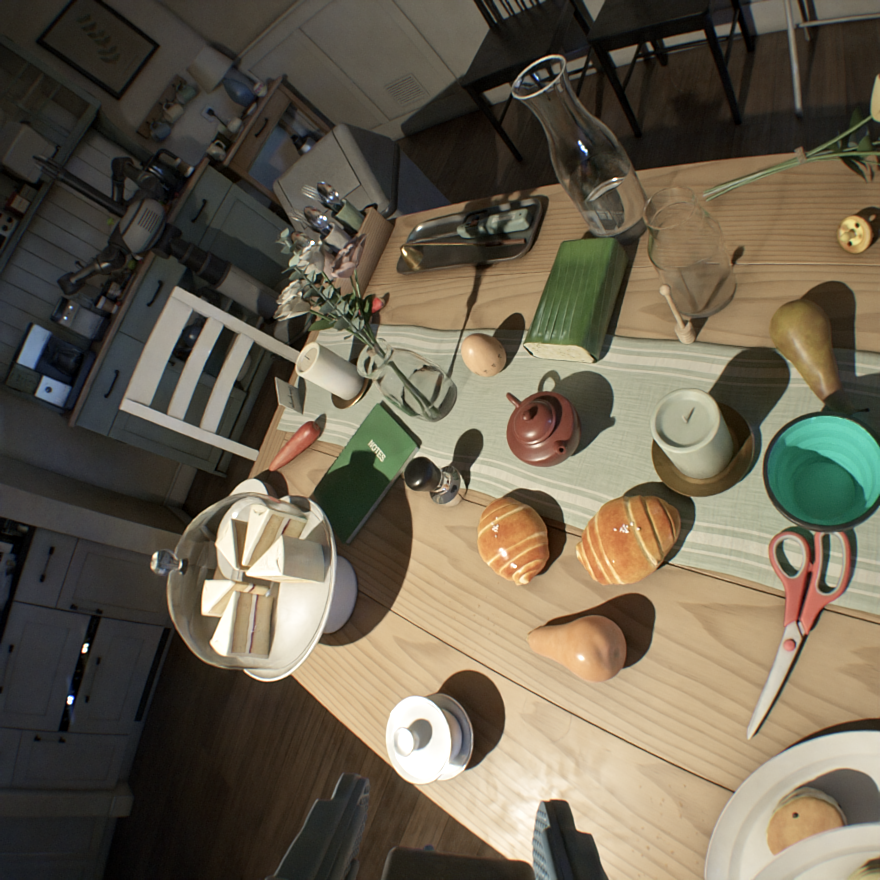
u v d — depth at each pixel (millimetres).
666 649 474
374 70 2521
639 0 1363
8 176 1984
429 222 1000
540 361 709
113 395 2230
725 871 348
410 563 722
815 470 443
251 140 2623
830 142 473
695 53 1738
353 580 769
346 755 1555
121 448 2687
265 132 2673
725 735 409
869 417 427
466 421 755
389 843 1332
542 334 659
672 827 400
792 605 408
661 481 542
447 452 755
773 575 436
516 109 2341
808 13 1389
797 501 444
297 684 1817
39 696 1959
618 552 494
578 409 642
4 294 2094
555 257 704
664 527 488
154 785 2188
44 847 1931
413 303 951
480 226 866
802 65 1408
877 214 477
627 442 584
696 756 416
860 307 464
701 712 430
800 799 319
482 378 767
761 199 579
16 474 2008
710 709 427
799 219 538
